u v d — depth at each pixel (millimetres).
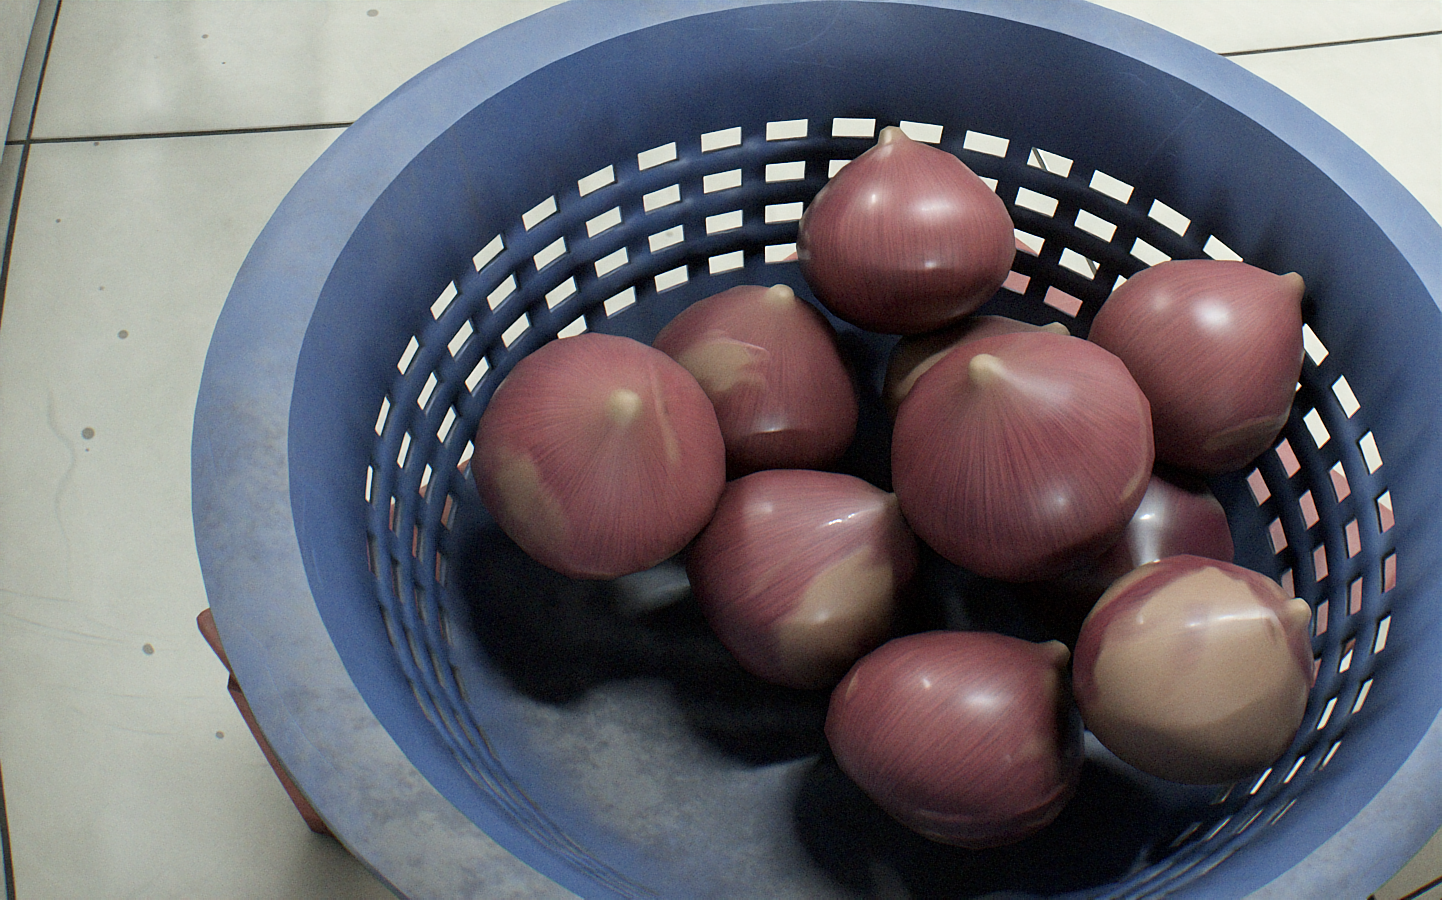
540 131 356
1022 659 282
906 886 284
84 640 487
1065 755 269
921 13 393
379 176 317
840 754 281
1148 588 270
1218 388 321
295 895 410
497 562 343
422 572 304
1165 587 268
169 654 495
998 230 361
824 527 307
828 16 390
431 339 330
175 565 534
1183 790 299
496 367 357
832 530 307
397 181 318
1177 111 380
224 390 262
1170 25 934
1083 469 289
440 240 332
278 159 745
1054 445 290
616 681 328
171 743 457
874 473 392
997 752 261
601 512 293
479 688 302
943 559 370
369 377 301
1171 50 386
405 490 309
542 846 219
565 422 295
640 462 295
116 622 500
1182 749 246
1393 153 852
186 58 798
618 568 301
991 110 400
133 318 641
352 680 217
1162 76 381
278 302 282
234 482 244
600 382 301
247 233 699
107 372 611
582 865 232
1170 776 252
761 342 350
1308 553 331
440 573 319
